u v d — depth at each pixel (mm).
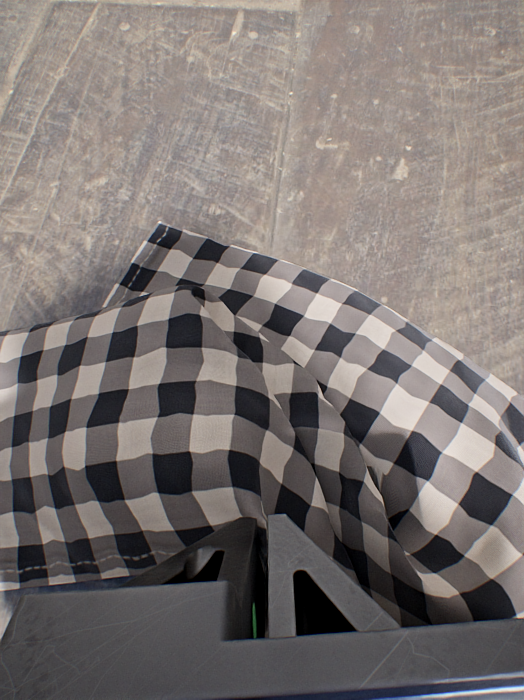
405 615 121
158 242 190
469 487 129
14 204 201
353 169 206
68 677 63
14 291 186
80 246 193
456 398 143
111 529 133
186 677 62
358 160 208
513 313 181
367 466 131
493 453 131
